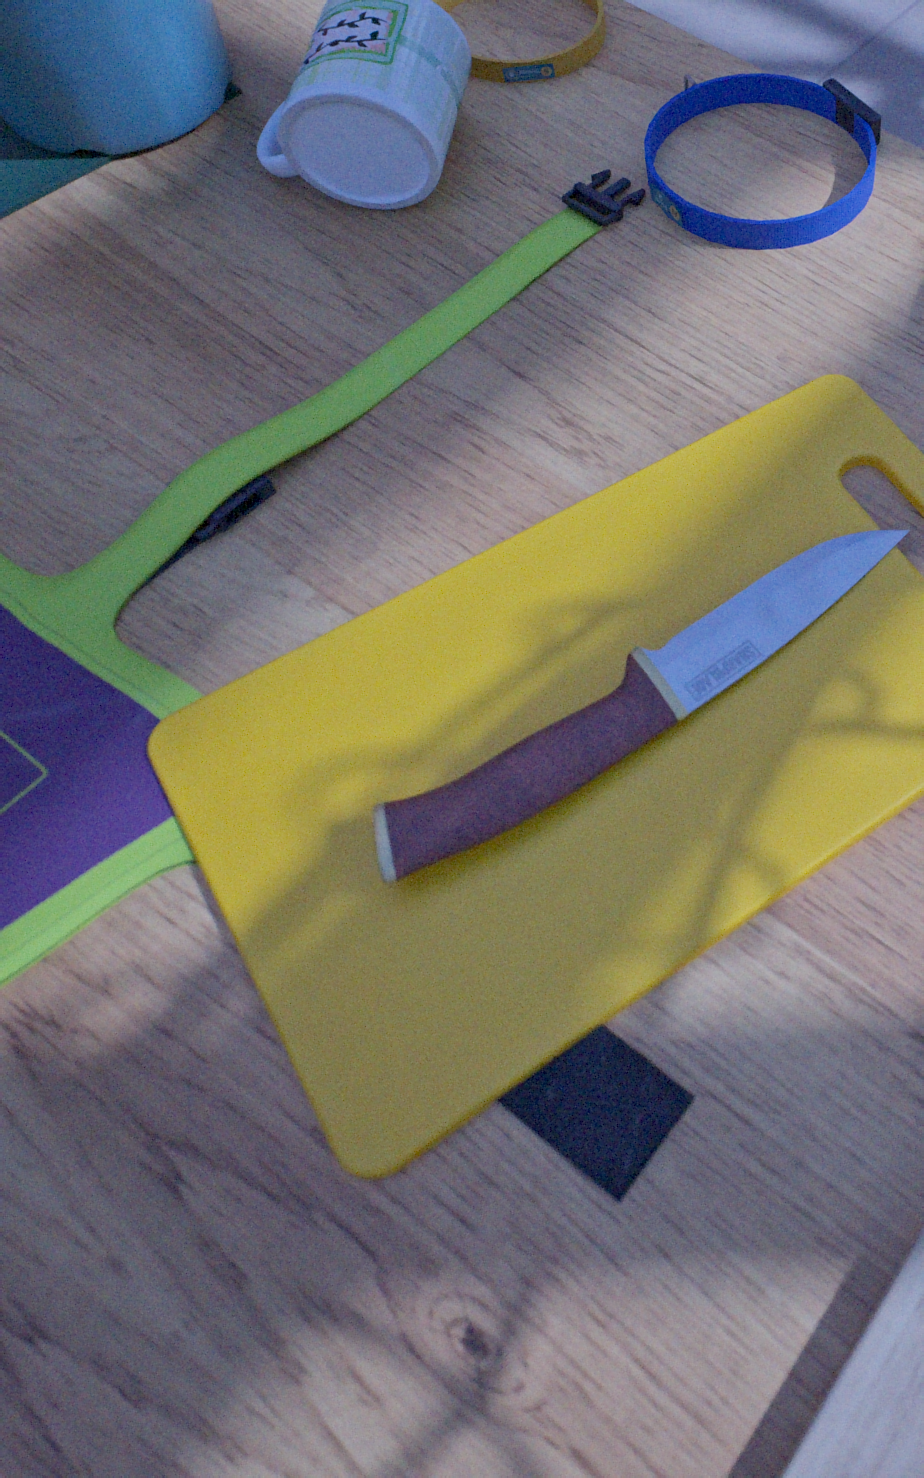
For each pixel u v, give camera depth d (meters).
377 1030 0.459
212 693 0.530
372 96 0.649
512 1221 0.434
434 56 0.693
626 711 0.523
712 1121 0.456
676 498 0.603
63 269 0.666
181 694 0.531
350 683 0.536
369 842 0.498
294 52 0.783
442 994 0.467
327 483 0.602
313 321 0.659
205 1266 0.420
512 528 0.595
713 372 0.661
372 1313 0.416
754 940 0.494
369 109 0.655
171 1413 0.397
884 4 2.384
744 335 0.678
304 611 0.561
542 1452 0.399
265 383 0.633
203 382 0.630
